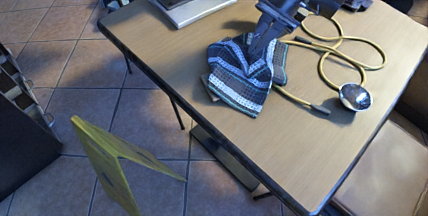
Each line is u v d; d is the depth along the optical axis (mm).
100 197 1097
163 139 1256
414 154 711
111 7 1604
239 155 450
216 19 653
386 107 503
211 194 1108
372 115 492
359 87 500
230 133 471
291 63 568
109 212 1062
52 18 1816
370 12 685
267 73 497
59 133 1272
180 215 1060
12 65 1305
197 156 1206
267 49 572
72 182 1131
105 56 1574
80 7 1880
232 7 682
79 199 1089
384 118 489
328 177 424
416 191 649
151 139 1256
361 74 552
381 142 731
